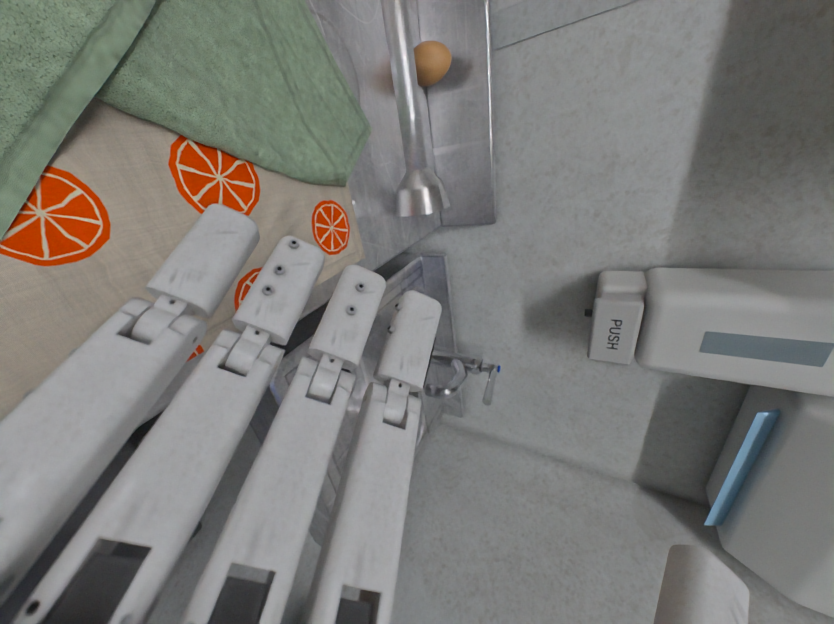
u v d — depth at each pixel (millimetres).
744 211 340
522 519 556
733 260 363
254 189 222
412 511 600
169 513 51
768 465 363
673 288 338
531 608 452
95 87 135
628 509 543
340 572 56
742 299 305
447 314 586
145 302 70
